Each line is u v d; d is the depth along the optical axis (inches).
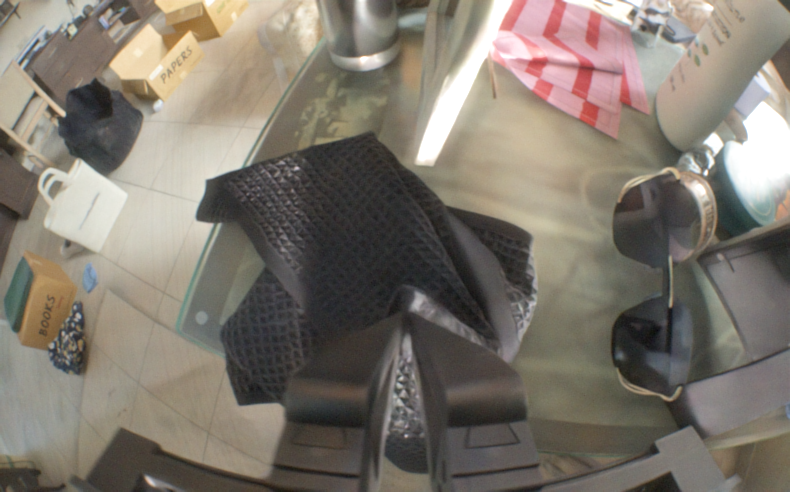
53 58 46.14
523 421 2.45
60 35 44.77
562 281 7.65
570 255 7.89
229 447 32.09
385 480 30.14
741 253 4.87
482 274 6.98
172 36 57.88
